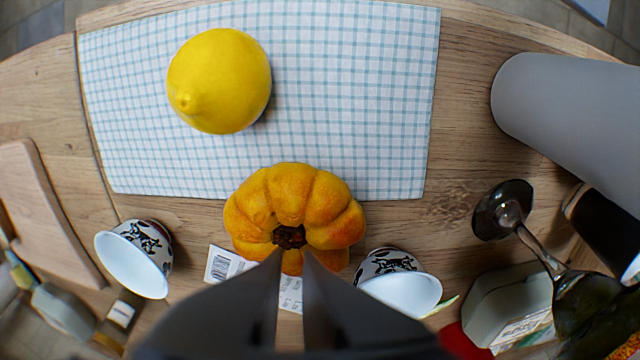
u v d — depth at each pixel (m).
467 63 0.167
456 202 0.215
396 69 0.158
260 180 0.149
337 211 0.156
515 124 0.152
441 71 0.166
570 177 0.233
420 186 0.198
